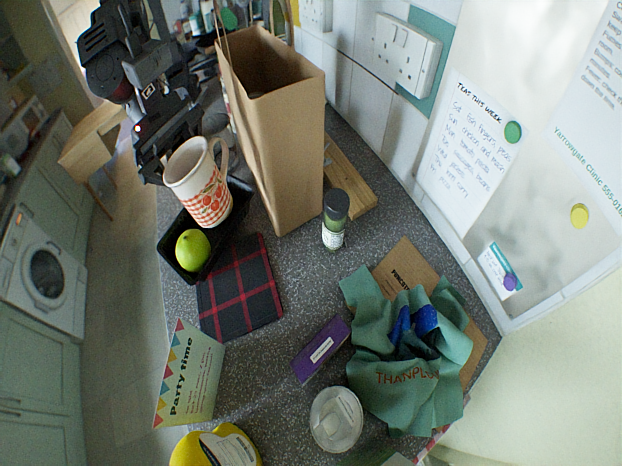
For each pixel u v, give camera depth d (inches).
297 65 12.10
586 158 4.81
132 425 35.43
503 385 13.24
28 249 28.48
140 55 5.43
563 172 6.09
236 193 17.86
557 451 7.77
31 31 29.77
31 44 32.17
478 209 12.01
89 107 65.64
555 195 6.79
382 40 13.01
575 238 6.13
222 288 14.74
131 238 60.33
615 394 4.07
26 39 29.54
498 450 14.48
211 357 11.11
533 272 9.00
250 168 19.26
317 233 16.86
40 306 29.21
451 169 13.16
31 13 26.43
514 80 7.02
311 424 8.55
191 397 8.90
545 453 8.88
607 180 4.06
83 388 36.98
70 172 43.35
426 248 16.05
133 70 5.23
